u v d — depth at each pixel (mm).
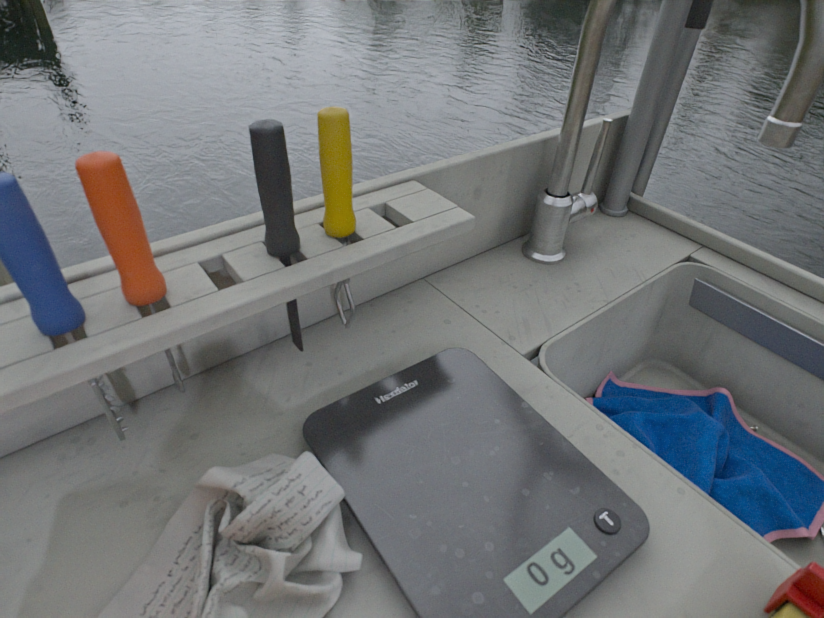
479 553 321
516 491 357
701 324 662
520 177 595
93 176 270
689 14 595
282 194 347
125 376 407
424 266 571
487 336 509
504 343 502
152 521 346
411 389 426
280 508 308
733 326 626
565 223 591
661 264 628
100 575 317
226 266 378
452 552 321
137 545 333
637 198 720
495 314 537
